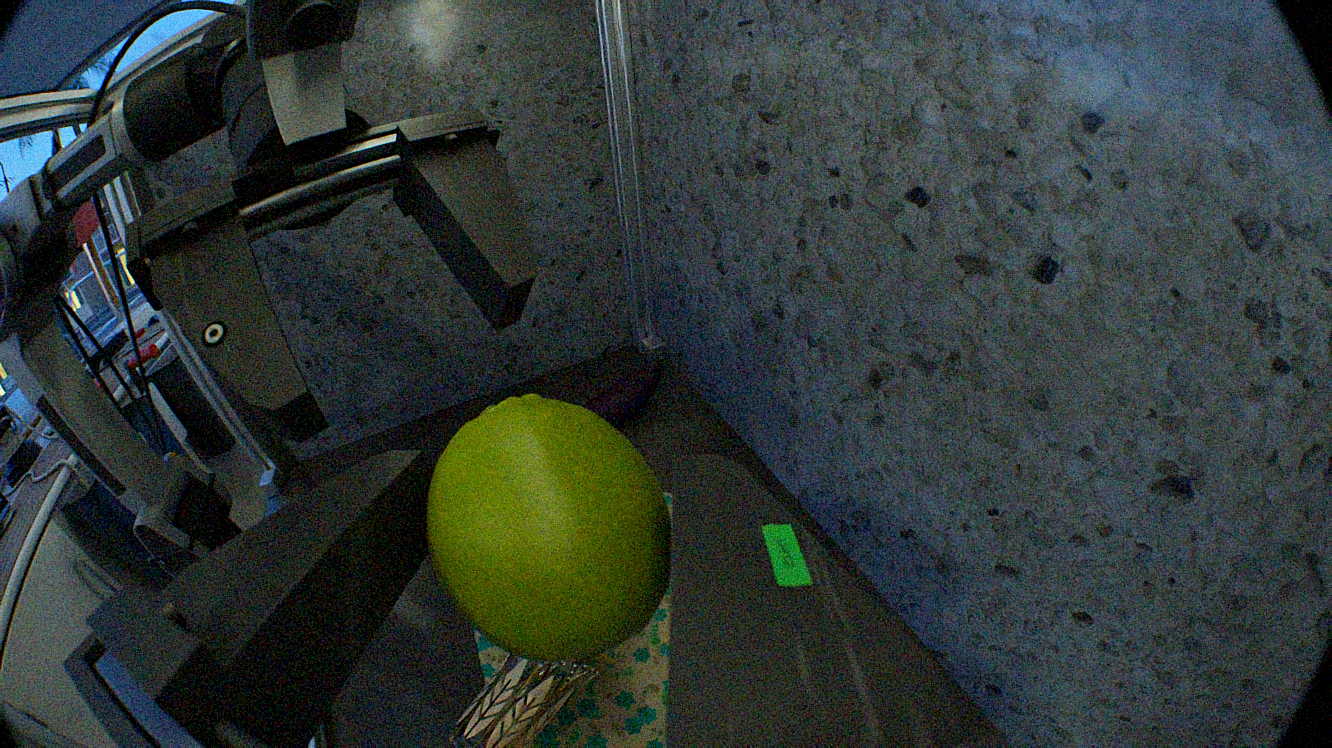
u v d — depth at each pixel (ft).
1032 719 0.528
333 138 0.372
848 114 0.680
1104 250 0.349
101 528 1.150
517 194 1.535
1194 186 0.189
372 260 1.405
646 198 1.670
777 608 0.170
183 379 2.380
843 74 0.641
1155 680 0.258
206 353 0.229
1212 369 0.223
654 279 1.894
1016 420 0.569
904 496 0.890
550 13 1.170
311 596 0.180
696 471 0.287
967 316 0.617
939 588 0.824
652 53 1.191
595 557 0.260
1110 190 0.309
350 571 0.219
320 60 0.283
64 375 0.378
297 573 0.178
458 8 1.029
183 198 0.236
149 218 0.209
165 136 0.342
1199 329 0.235
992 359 0.591
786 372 1.212
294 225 0.424
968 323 0.619
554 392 1.938
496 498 0.263
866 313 0.851
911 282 0.711
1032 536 0.563
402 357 1.675
